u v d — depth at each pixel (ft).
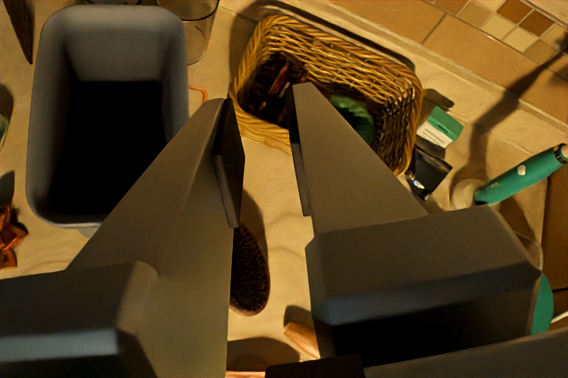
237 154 0.358
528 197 2.124
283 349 1.618
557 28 1.602
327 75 1.982
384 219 0.173
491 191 1.827
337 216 0.180
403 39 1.919
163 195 0.224
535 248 2.040
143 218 0.205
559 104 1.940
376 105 2.028
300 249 1.755
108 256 0.181
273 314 1.650
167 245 0.181
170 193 0.225
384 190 0.193
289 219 1.782
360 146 0.238
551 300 1.709
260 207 1.768
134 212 0.212
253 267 1.624
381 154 1.923
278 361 1.600
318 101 0.321
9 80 1.669
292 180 1.838
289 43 1.887
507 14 1.635
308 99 0.329
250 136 1.768
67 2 1.840
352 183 0.203
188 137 0.297
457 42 1.848
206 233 0.245
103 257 0.180
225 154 0.304
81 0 1.699
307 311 1.685
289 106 0.337
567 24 1.571
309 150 0.244
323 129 0.269
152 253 0.178
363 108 1.919
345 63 2.089
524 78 1.886
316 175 0.216
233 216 0.309
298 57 1.934
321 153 0.238
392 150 1.834
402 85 1.915
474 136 2.152
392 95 1.979
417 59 1.933
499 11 1.637
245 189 1.776
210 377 0.203
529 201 2.117
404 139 1.792
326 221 0.179
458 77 1.945
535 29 1.646
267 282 1.577
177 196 0.220
